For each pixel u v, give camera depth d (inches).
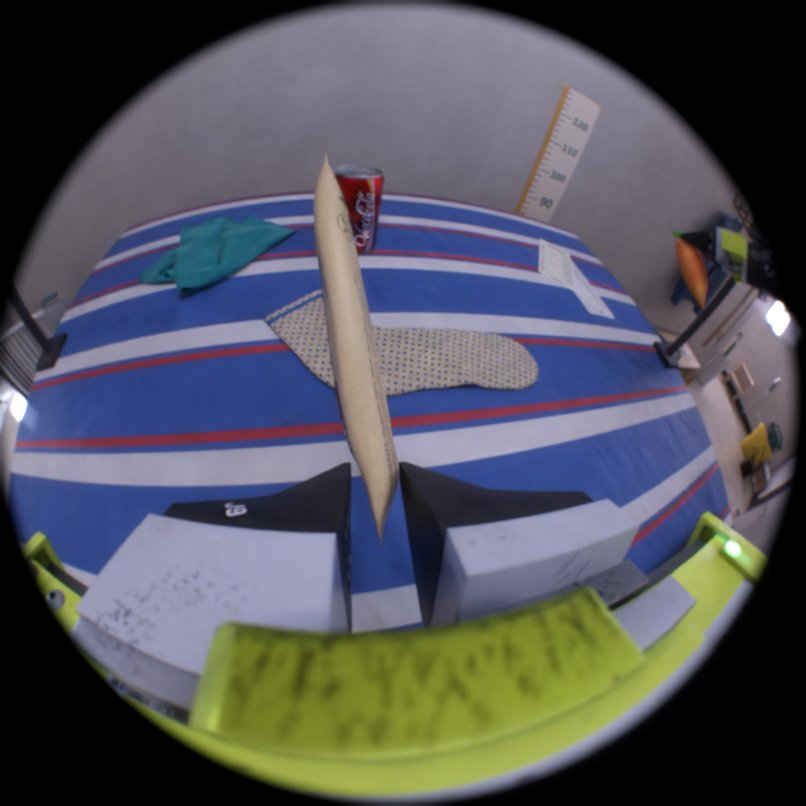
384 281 13.64
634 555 8.26
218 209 16.63
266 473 8.22
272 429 8.97
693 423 13.28
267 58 9.14
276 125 15.75
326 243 3.74
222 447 8.33
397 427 9.75
